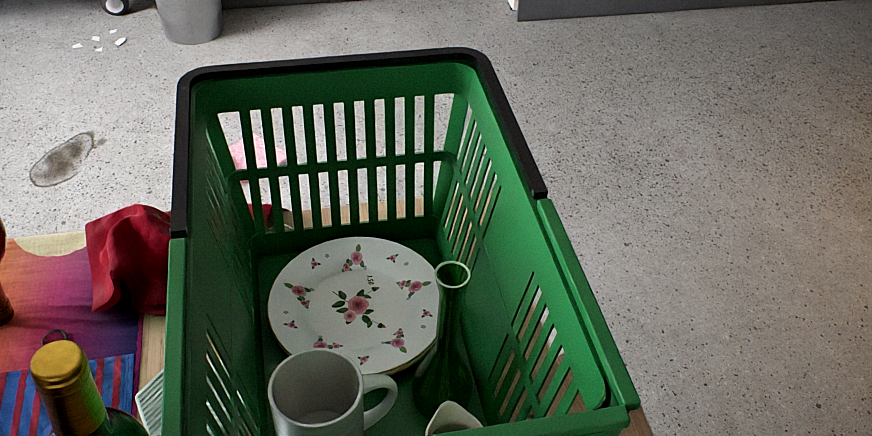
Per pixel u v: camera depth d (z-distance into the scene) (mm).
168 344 560
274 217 906
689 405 1881
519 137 740
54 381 457
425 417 787
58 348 470
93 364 819
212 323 651
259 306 876
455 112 872
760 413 1871
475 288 821
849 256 2248
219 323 674
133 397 795
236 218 863
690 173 2482
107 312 869
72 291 889
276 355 834
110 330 852
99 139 2504
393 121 866
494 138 773
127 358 826
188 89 776
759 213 2363
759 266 2209
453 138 887
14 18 2993
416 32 3012
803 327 2060
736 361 1976
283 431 688
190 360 562
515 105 2703
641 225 2309
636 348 1995
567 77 2833
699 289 2141
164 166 2423
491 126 781
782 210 2376
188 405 536
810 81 2871
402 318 856
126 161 2434
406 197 925
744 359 1981
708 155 2548
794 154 2567
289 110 835
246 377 731
